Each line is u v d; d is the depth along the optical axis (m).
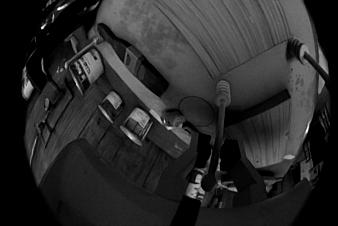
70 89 0.234
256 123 0.101
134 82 0.197
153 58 0.135
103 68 0.212
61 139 0.156
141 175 0.366
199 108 0.162
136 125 0.223
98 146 0.285
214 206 0.521
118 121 0.379
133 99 0.251
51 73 0.134
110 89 0.293
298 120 0.056
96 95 0.333
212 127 0.179
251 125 0.108
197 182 0.411
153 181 0.389
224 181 0.333
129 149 0.375
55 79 0.160
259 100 0.096
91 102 0.309
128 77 0.195
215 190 0.640
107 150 0.307
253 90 0.094
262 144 0.117
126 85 0.221
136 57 0.129
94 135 0.286
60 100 0.179
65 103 0.200
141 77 0.153
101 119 0.327
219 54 0.078
